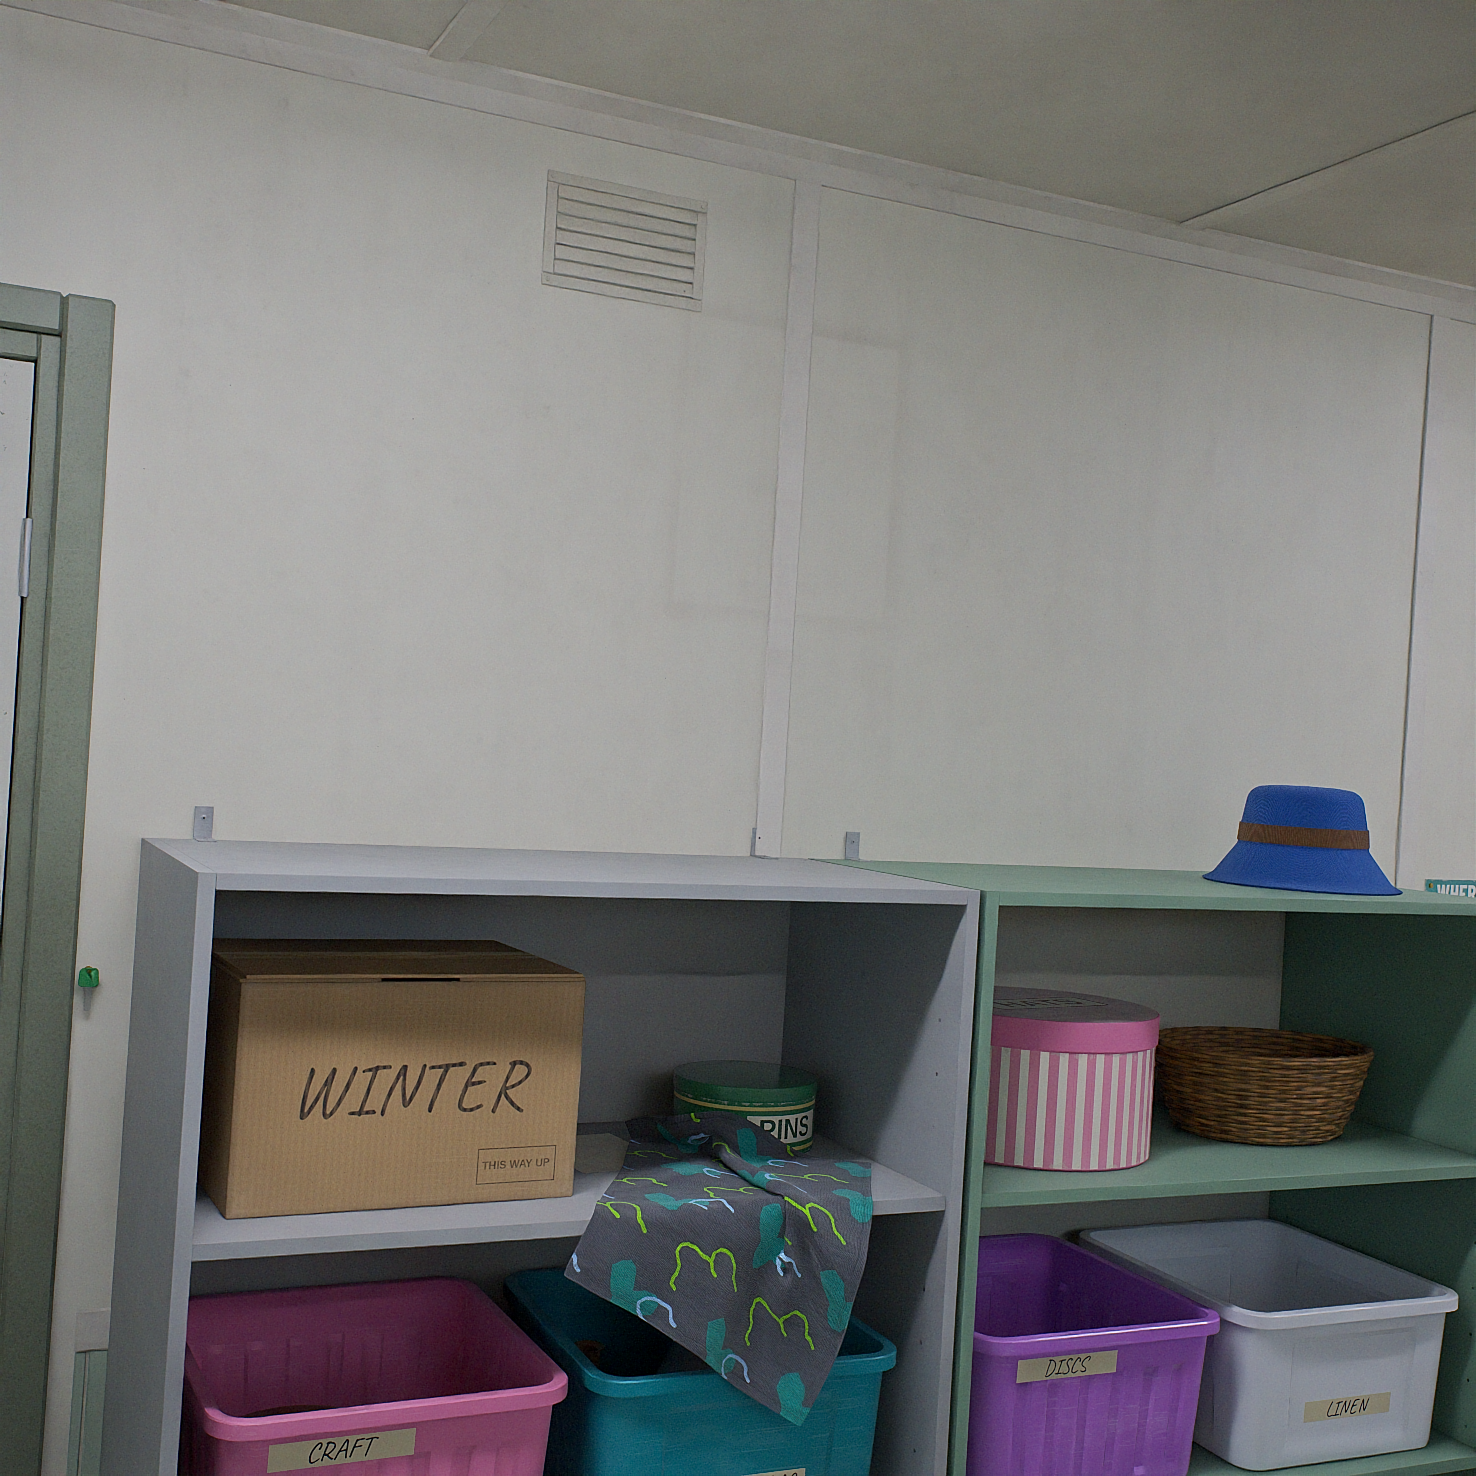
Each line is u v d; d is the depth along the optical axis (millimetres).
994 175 2517
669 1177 2039
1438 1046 2554
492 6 2022
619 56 2164
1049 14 1971
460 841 2272
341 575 2198
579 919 2333
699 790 2413
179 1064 1724
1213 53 2051
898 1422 2133
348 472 2199
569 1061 1954
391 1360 2203
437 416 2245
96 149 2066
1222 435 2781
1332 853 2453
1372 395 2911
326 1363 2165
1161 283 2723
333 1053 1833
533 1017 1933
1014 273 2609
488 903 2279
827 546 2488
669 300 2372
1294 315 2836
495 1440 1872
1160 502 2733
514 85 2245
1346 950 2724
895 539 2535
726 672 2426
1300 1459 2352
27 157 2035
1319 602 2874
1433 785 2990
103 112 2069
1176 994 2758
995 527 2606
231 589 2142
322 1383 2164
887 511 2528
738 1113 2183
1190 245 2721
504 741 2293
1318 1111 2461
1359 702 2916
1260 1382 2317
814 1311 1984
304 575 2179
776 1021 2461
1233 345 2786
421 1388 2219
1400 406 2937
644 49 2138
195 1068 1690
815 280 2464
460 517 2261
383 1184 1861
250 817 2159
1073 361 2658
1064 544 2659
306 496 2178
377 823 2225
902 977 2181
